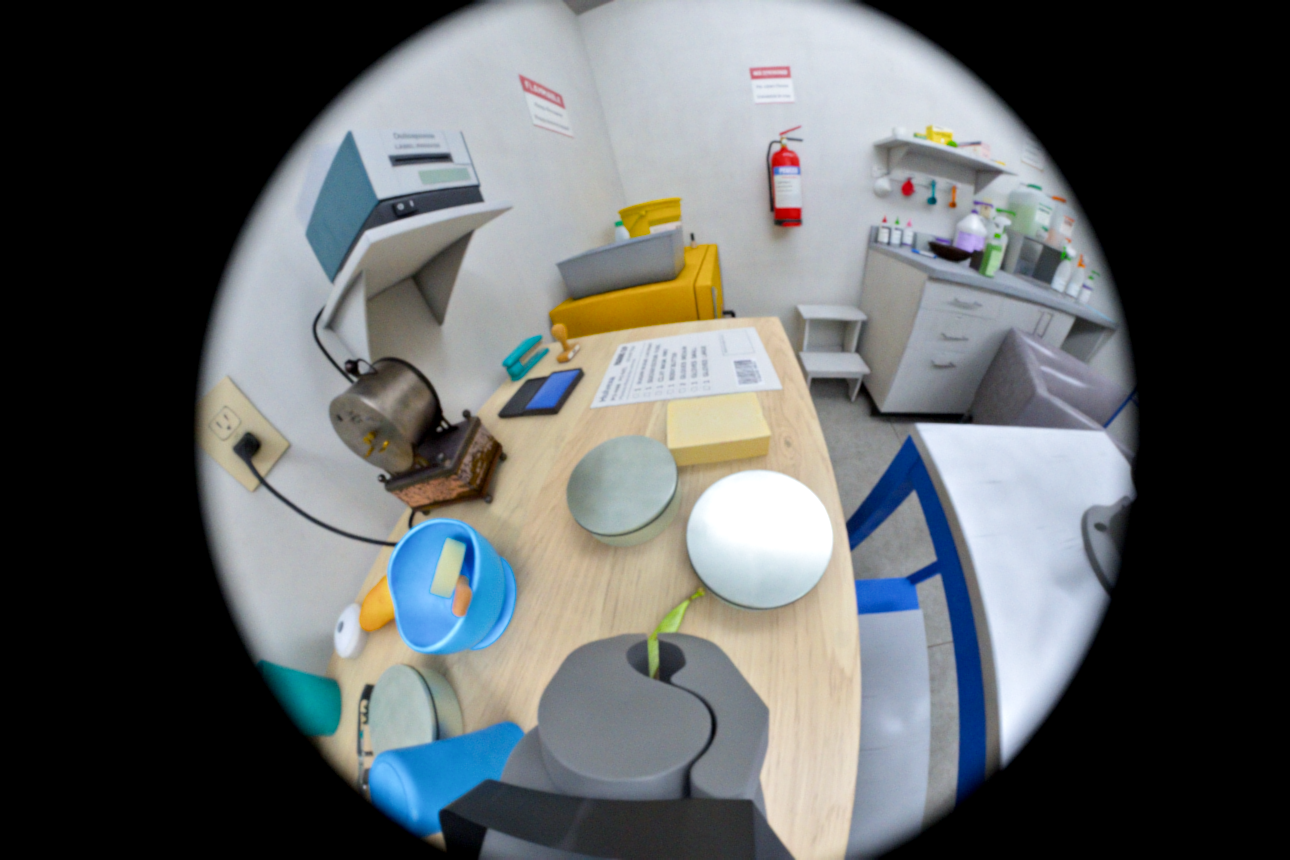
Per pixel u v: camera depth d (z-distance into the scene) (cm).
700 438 24.2
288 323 12.0
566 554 21.4
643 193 109.1
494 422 40.4
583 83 55.3
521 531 23.9
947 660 43.2
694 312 59.1
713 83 60.0
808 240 111.2
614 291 63.4
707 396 33.1
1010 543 9.7
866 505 30.2
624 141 87.6
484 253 43.1
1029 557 8.2
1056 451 11.3
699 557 16.2
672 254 54.7
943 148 40.0
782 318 149.9
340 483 20.7
